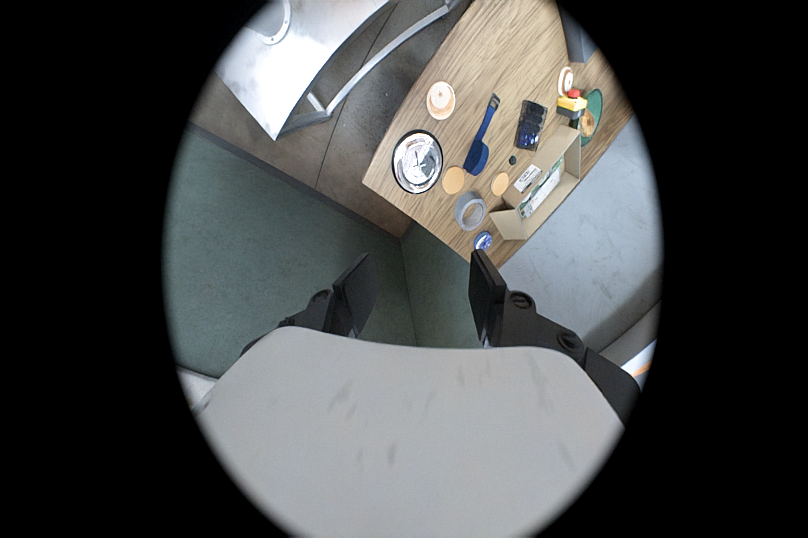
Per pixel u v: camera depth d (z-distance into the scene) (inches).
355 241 43.97
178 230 9.86
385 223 57.51
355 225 48.07
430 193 17.30
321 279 29.56
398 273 50.43
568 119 12.15
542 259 19.58
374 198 49.95
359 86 28.37
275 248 24.52
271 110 10.60
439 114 11.53
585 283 13.52
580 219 15.34
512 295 2.04
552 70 8.69
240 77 7.03
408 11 19.07
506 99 11.18
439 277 38.97
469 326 28.10
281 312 20.25
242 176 23.98
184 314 8.24
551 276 17.85
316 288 27.65
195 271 11.08
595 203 13.53
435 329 35.02
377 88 29.67
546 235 19.71
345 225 44.50
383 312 37.04
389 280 45.37
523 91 10.54
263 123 11.00
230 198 19.88
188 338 7.82
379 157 13.54
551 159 13.49
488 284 2.26
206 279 12.25
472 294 3.39
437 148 13.42
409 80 29.76
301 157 34.95
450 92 10.36
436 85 9.95
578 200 15.84
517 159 15.84
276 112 10.97
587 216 14.46
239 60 6.03
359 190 46.82
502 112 12.07
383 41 22.78
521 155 15.51
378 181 15.10
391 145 13.05
